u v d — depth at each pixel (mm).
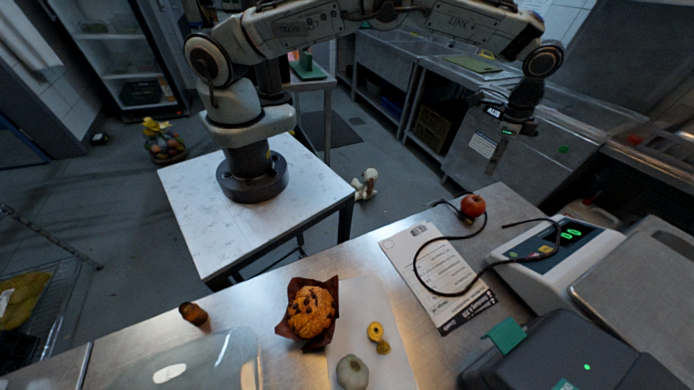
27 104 1591
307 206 529
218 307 385
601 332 286
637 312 323
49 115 1677
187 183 551
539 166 1279
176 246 1404
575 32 1530
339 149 2323
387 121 2866
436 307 411
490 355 320
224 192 515
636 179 1459
